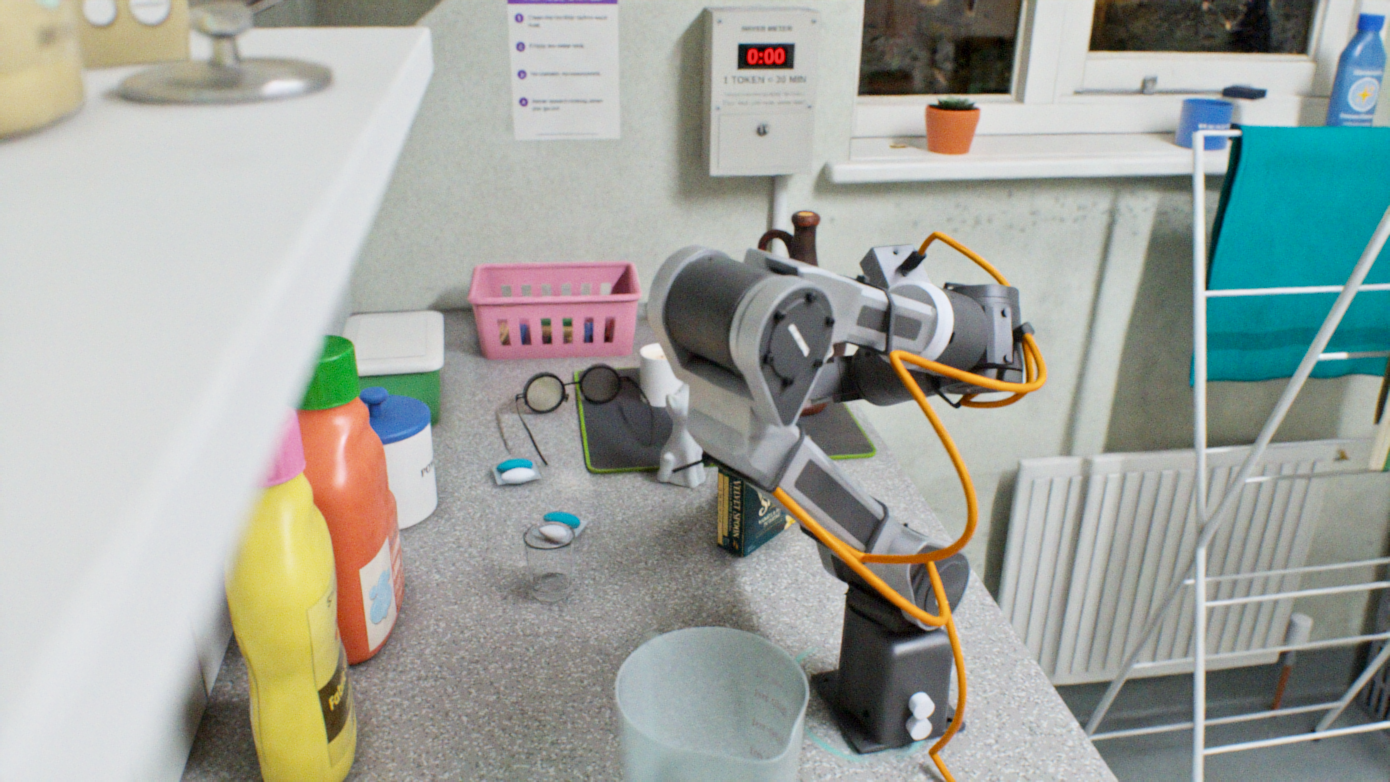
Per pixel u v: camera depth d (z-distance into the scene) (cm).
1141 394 192.3
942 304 71.4
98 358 15.7
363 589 87.5
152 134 30.1
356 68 41.6
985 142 179.1
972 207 173.4
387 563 91.3
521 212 163.1
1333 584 217.5
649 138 161.4
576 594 99.4
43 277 18.9
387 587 91.5
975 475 194.0
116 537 11.4
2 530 11.4
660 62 157.3
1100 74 185.5
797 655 91.8
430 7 149.8
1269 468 194.1
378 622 90.1
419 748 81.4
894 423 187.3
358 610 87.8
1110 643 205.2
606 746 81.8
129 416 14.0
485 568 103.1
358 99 35.4
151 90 34.1
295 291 19.9
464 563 103.8
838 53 160.5
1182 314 186.9
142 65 42.2
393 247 162.4
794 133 156.5
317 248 22.2
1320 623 221.3
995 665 91.0
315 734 74.3
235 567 69.7
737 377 62.7
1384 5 185.4
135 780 10.9
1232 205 159.0
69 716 9.5
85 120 32.0
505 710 85.3
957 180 171.2
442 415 133.1
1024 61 182.4
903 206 171.6
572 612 96.9
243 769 79.1
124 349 16.0
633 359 150.0
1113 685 186.4
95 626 10.2
